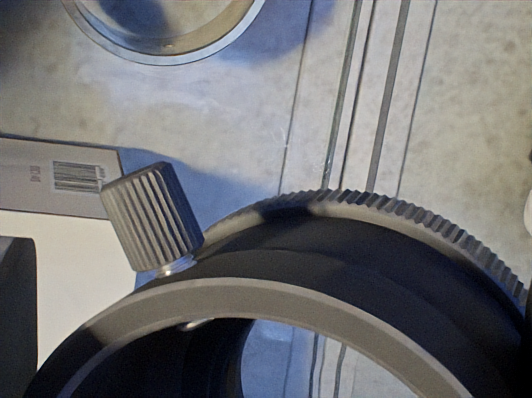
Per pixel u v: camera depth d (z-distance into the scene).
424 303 0.136
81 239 0.300
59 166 0.334
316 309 0.126
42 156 0.340
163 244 0.136
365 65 0.374
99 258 0.302
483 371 0.132
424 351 0.124
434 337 0.129
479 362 0.133
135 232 0.136
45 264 0.300
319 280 0.130
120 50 0.326
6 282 0.135
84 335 0.135
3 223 0.295
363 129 0.380
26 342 0.148
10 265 0.138
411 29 0.373
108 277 0.304
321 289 0.127
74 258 0.301
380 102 0.378
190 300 0.130
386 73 0.376
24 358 0.147
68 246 0.300
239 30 0.330
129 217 0.136
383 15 0.370
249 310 0.128
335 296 0.126
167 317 0.131
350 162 0.383
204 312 0.130
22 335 0.145
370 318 0.125
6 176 0.318
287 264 0.134
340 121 0.378
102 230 0.300
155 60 0.329
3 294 0.134
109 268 0.303
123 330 0.133
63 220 0.297
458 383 0.124
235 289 0.128
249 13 0.329
